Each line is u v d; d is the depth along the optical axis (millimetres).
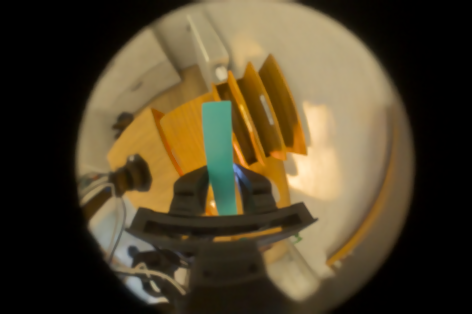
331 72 65
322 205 213
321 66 71
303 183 281
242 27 102
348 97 66
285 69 135
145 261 57
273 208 67
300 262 1195
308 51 67
